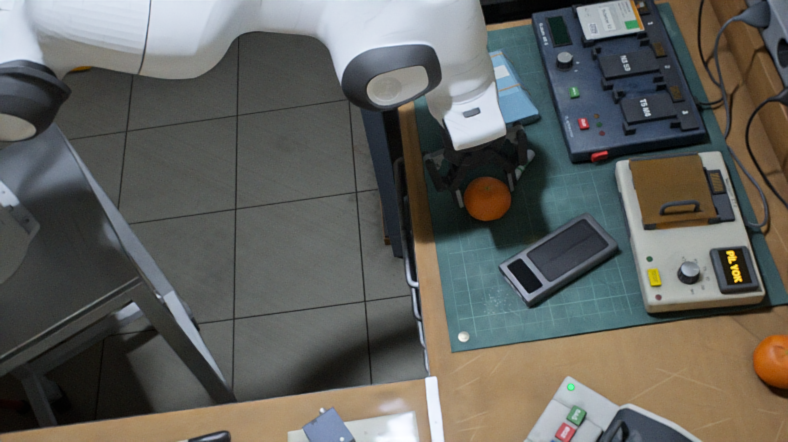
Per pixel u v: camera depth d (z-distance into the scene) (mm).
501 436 999
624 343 1045
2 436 1066
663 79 1213
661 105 1185
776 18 1080
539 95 1269
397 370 1968
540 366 1041
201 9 825
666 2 1343
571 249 1102
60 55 815
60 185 1363
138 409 1984
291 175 2310
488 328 1072
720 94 1239
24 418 2003
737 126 1205
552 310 1076
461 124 965
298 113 2429
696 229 1077
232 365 2022
